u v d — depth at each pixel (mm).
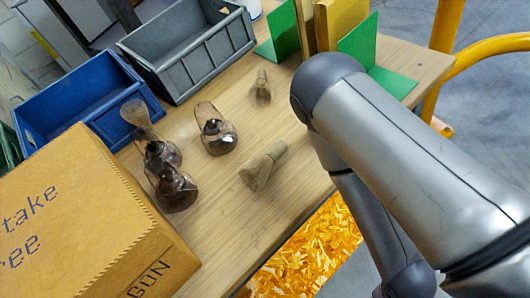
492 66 1686
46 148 545
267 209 554
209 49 778
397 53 710
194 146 698
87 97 872
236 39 829
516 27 1813
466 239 199
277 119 682
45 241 417
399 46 723
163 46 942
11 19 2239
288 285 1067
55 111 837
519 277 175
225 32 794
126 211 412
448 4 986
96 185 456
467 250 199
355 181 367
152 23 886
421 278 396
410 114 269
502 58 1701
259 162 603
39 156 536
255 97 745
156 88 850
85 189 457
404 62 687
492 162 1366
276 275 1098
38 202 467
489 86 1612
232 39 812
